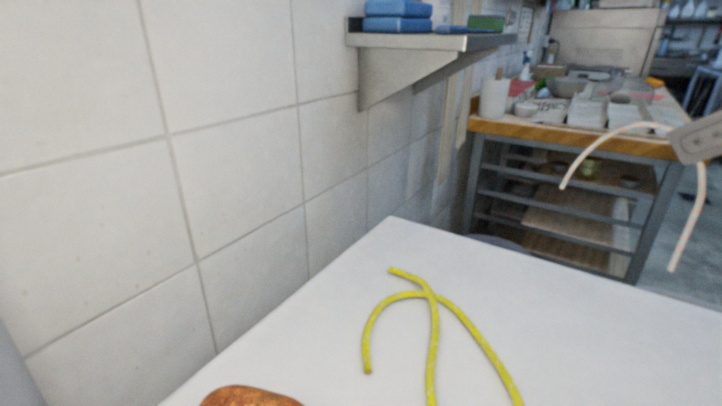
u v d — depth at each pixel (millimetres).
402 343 472
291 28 612
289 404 341
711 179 3320
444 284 582
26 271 382
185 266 545
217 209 570
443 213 1630
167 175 487
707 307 574
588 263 1543
